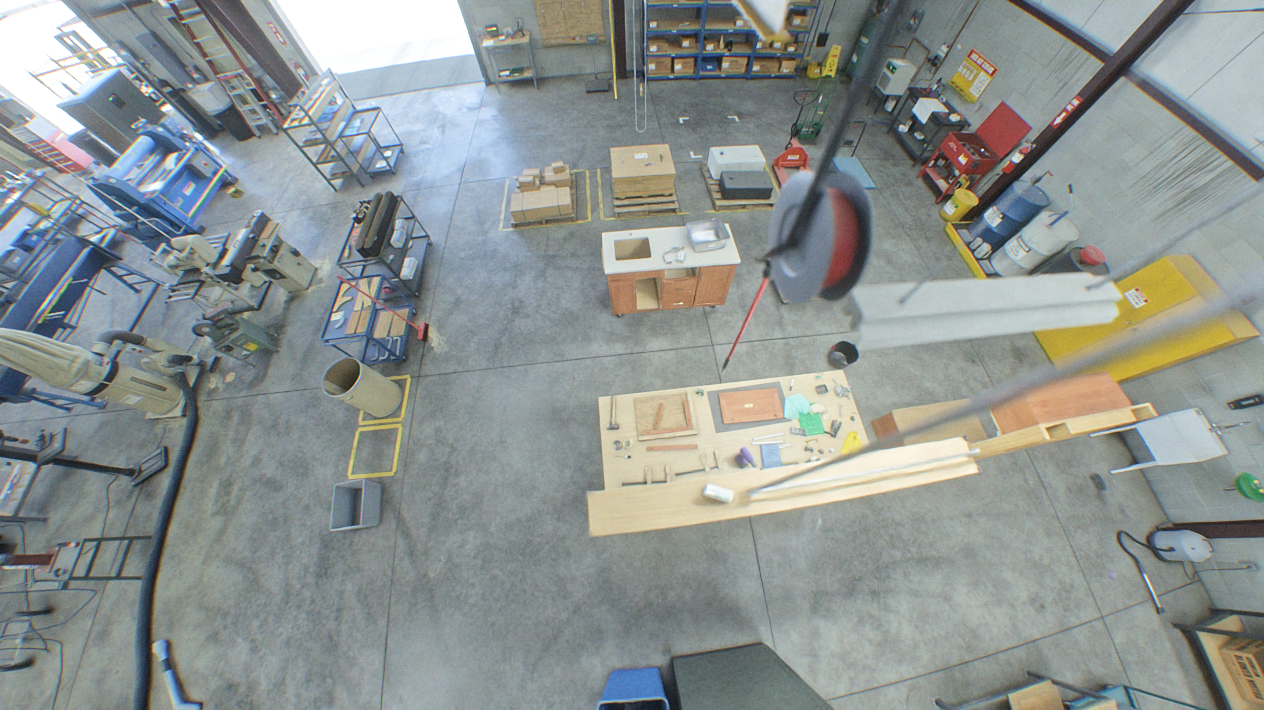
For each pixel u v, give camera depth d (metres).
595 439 3.829
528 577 3.230
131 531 3.246
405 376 4.138
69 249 3.753
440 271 4.859
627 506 1.820
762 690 2.126
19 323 3.263
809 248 1.001
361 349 4.304
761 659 2.616
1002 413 2.374
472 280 4.780
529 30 6.520
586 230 5.185
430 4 10.014
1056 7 3.849
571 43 6.831
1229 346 2.801
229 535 3.286
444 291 4.701
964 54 5.128
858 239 0.955
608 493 1.848
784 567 3.275
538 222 5.245
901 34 6.264
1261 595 2.582
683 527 3.445
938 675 2.828
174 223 5.029
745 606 3.131
